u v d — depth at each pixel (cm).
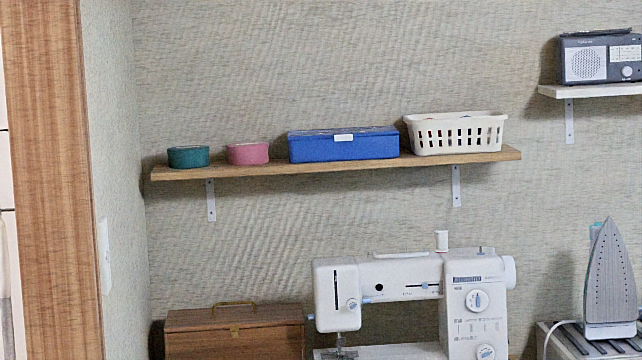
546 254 320.8
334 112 313.7
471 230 319.1
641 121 318.1
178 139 312.4
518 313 322.2
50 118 202.4
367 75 313.1
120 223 255.3
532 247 320.4
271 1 309.7
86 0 220.8
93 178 216.1
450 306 285.6
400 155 304.7
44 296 205.8
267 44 310.9
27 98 201.9
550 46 314.7
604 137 318.1
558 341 302.0
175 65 310.3
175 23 309.1
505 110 315.9
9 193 265.9
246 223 315.8
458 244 319.3
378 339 321.1
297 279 318.2
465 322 286.2
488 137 316.5
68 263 205.3
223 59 310.7
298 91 312.6
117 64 267.9
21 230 204.3
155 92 310.8
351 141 299.0
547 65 315.2
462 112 313.5
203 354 296.1
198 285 317.0
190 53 310.1
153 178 296.1
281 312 304.4
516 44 314.1
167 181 313.5
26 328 206.2
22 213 204.0
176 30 309.3
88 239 205.0
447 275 284.7
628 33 305.6
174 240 315.3
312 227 316.8
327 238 317.3
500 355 287.5
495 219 319.1
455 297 285.4
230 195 314.8
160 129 311.9
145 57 309.7
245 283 317.6
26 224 204.2
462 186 317.6
